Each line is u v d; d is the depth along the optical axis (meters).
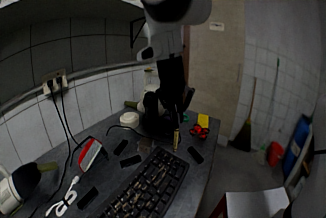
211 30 1.215
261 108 1.197
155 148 0.387
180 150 0.408
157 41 0.236
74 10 0.269
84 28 0.385
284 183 0.644
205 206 0.862
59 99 0.366
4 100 0.120
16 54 0.140
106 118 0.621
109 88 0.599
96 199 0.233
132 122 0.518
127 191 0.248
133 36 0.652
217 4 1.021
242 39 0.982
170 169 0.315
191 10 0.140
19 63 0.164
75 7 0.253
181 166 0.323
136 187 0.255
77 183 0.259
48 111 0.326
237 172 1.117
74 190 0.236
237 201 0.265
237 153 1.396
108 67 0.546
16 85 0.169
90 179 0.283
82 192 0.239
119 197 0.227
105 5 0.324
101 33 0.469
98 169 0.320
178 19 0.149
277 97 0.964
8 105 0.137
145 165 0.324
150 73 0.531
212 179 1.116
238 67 1.134
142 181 0.271
